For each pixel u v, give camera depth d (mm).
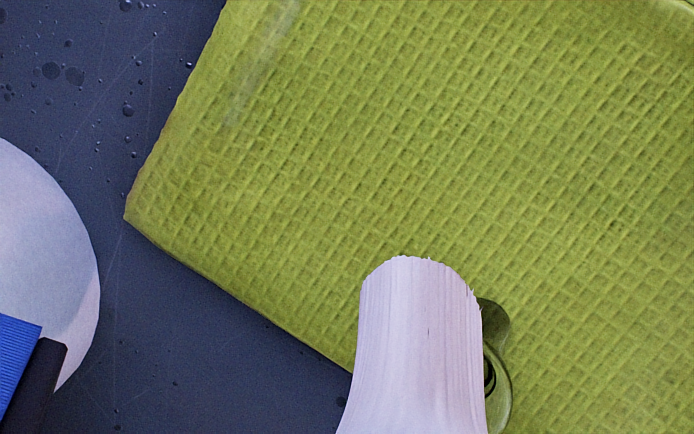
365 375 124
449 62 373
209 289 431
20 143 432
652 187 370
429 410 117
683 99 358
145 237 431
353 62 380
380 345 126
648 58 356
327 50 380
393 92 381
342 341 407
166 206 407
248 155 396
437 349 124
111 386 453
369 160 390
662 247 375
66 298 418
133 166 424
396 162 388
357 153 390
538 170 377
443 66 374
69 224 427
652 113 363
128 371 450
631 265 379
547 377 396
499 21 365
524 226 384
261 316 430
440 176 386
